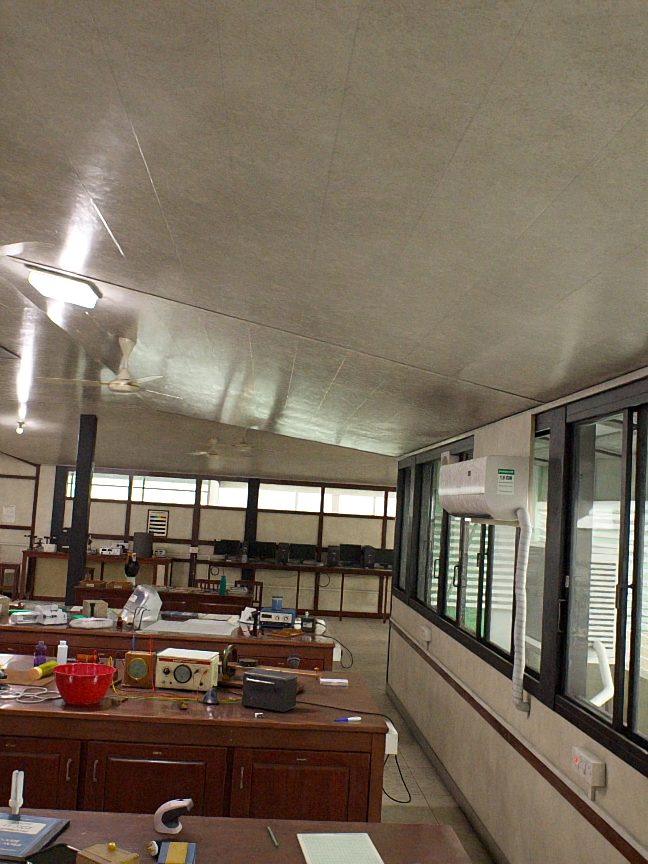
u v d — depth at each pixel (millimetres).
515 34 1332
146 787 3653
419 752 6501
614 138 1561
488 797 4703
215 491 18347
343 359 4374
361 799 3718
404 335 3517
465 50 1411
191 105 1892
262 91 1742
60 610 6092
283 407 7139
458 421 5408
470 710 5239
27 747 3632
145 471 14416
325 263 2813
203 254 3092
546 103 1506
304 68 1607
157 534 14354
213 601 9960
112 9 1569
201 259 3167
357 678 4798
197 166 2249
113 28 1638
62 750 3641
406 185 2022
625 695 5516
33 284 4133
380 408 5739
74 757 3643
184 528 14405
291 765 3713
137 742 3689
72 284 4102
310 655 5989
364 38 1454
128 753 3661
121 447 13040
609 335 2771
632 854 2862
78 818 2453
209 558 14378
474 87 1518
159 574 13673
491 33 1346
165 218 2778
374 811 3728
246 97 1786
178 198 2547
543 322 2824
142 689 4183
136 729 3686
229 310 3923
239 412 8547
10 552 14155
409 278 2736
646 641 7566
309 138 1905
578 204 1877
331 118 1782
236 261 3070
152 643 5915
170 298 3999
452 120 1657
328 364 4626
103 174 2504
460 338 3323
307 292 3242
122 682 4297
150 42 1657
